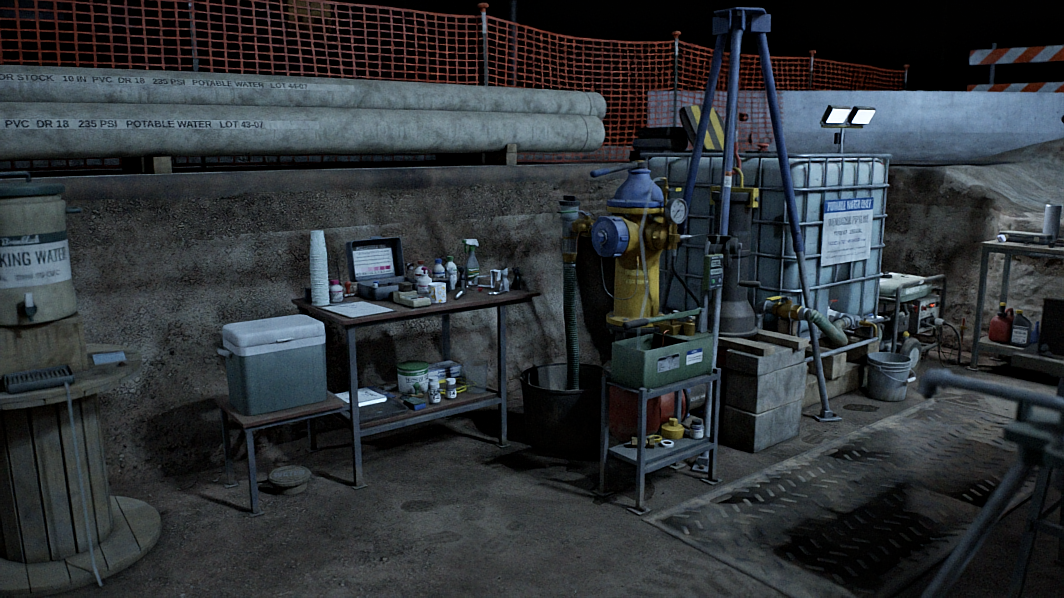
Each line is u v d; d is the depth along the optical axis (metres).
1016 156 7.618
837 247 4.225
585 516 3.061
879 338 4.975
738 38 3.573
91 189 3.538
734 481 3.355
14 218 2.409
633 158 6.709
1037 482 2.344
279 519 3.034
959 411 4.221
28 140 3.605
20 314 2.460
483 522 3.014
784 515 3.030
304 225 4.213
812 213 4.075
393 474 3.464
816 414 4.219
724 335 3.831
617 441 3.615
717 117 6.517
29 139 3.605
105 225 3.618
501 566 2.689
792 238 3.927
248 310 4.066
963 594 2.471
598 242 3.349
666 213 3.242
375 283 3.595
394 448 3.770
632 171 3.374
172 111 4.013
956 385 1.550
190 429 3.560
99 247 3.593
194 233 3.851
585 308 5.285
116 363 2.722
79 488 2.651
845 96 8.984
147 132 3.919
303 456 3.671
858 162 4.251
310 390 3.192
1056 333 2.154
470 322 4.720
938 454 3.615
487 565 2.696
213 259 3.930
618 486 3.333
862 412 4.243
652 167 4.766
